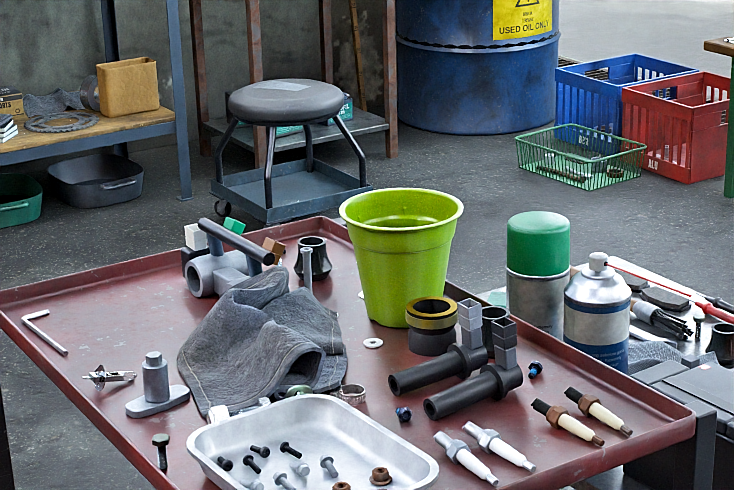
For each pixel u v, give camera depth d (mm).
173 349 1310
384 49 4440
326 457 1080
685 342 1619
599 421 1152
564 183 4264
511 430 1142
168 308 1402
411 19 4761
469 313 1210
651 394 1164
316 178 4113
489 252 3737
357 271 1481
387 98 4488
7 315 1398
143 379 1191
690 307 1713
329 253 1533
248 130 4490
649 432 1095
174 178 4428
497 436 1105
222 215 4054
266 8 4822
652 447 1101
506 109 4754
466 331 1223
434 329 1268
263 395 1190
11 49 4378
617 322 1327
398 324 1336
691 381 1292
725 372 1307
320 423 1148
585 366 1234
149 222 4044
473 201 4131
